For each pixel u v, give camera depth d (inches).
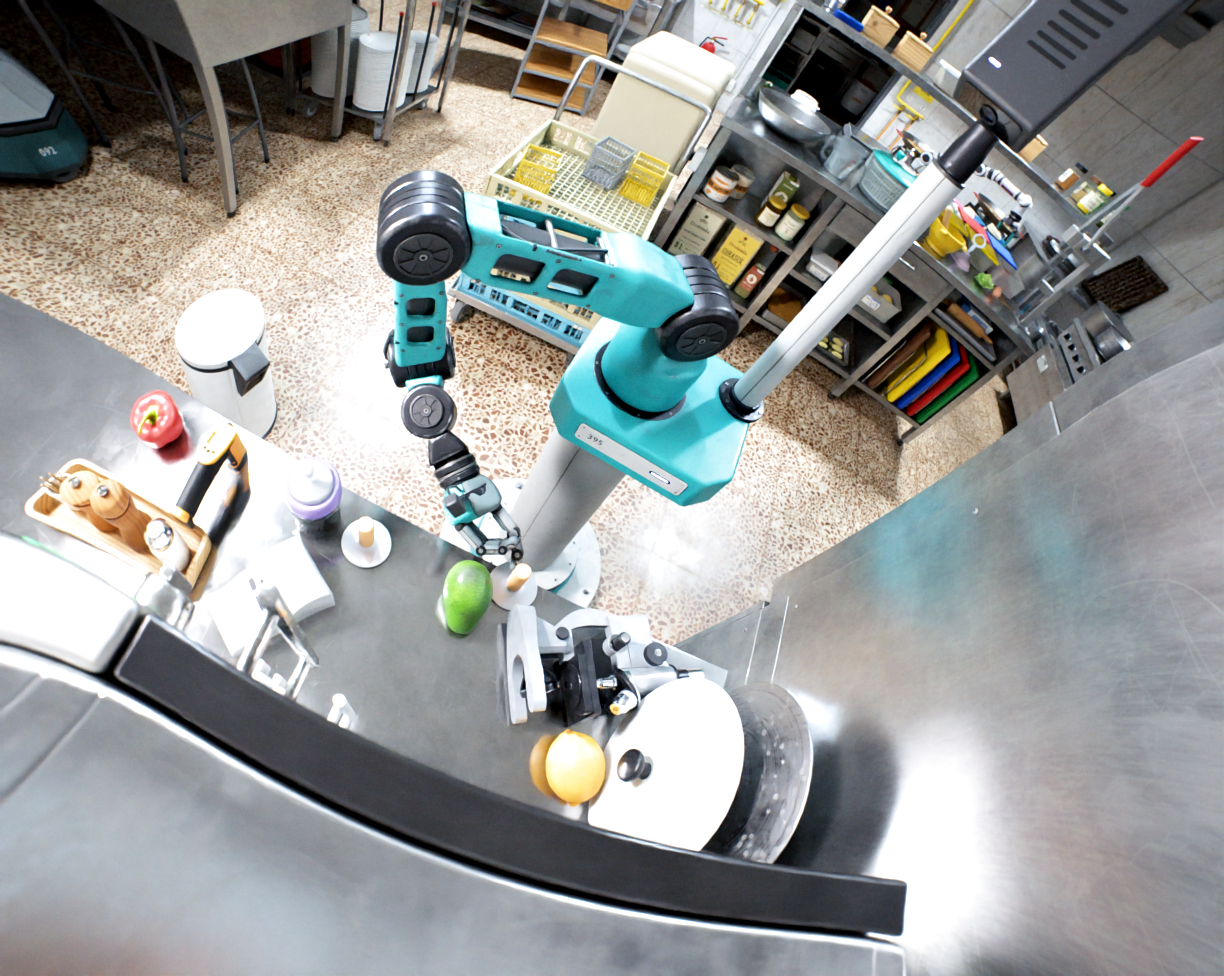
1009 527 19.28
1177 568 11.94
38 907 4.79
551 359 81.43
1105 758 11.57
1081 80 15.22
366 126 93.35
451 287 73.00
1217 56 104.95
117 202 65.64
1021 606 16.95
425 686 27.18
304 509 24.83
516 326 75.11
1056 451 17.97
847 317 97.33
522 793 26.36
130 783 5.37
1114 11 14.83
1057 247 63.30
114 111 73.17
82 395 25.45
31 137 59.14
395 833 6.98
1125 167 120.04
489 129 105.08
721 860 7.89
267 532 27.35
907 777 18.13
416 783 7.00
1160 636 11.65
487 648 29.27
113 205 65.16
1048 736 13.28
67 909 4.83
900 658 22.35
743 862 7.99
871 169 68.53
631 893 7.19
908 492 98.64
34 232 58.98
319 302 71.66
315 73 80.42
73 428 24.52
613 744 28.02
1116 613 12.95
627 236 26.49
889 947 7.85
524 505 51.38
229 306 47.67
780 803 20.10
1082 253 61.51
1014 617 17.06
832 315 30.04
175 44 50.59
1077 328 107.45
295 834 5.92
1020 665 15.74
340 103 80.71
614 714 28.65
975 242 72.46
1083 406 17.16
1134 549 13.19
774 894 7.81
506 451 72.10
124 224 64.46
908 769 18.33
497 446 71.96
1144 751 10.96
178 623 10.29
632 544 72.64
